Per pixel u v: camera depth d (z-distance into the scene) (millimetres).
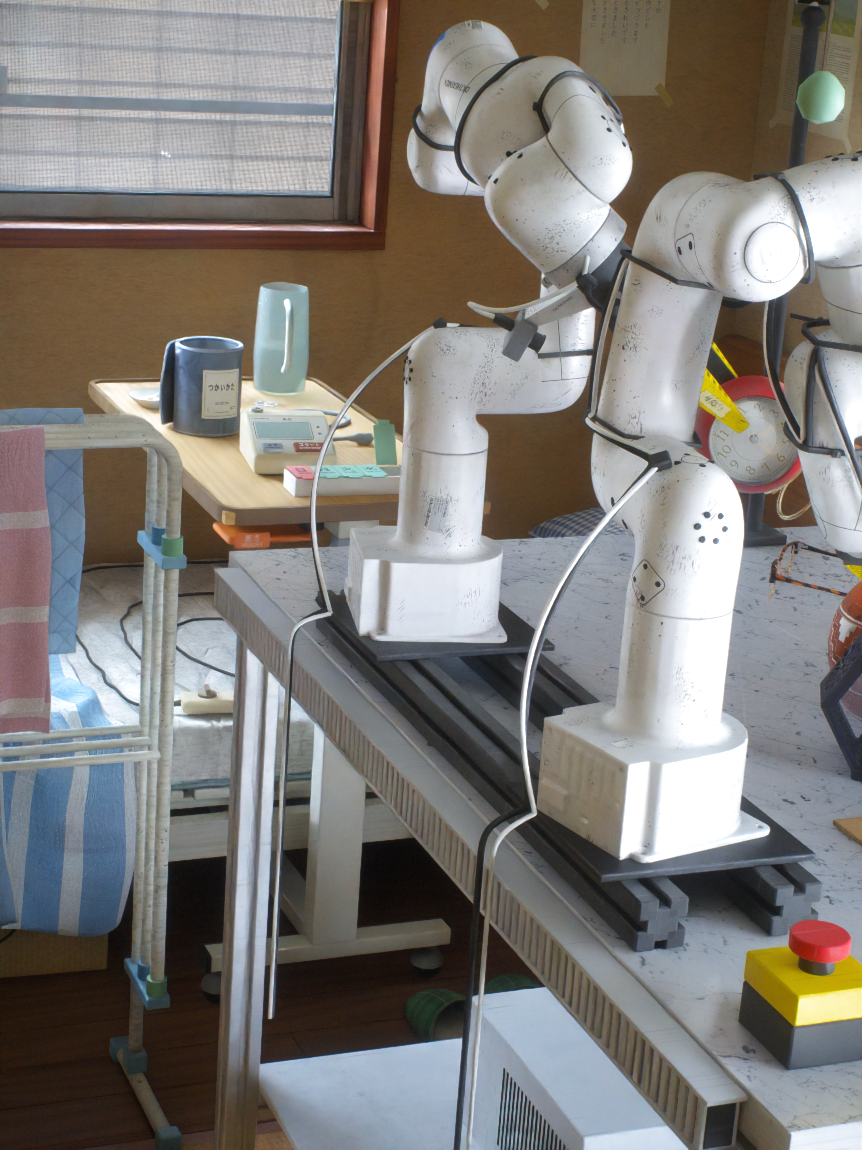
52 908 3208
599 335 1730
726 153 4320
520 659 2074
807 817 1865
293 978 3390
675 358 1712
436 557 2083
